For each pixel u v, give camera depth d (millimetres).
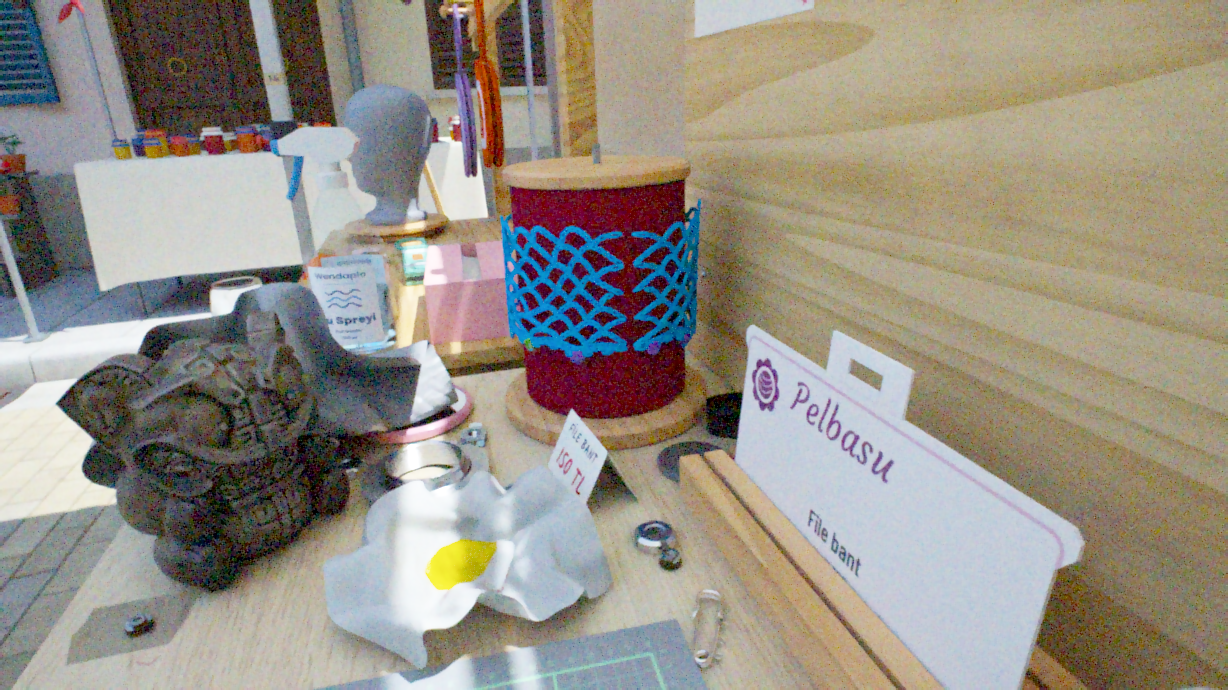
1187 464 253
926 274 374
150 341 440
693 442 536
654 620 364
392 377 579
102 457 481
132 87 4346
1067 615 313
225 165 3178
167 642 363
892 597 313
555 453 517
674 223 533
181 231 3210
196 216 3204
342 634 363
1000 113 314
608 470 513
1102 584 294
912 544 299
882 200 401
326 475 459
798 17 461
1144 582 275
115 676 342
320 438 456
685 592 383
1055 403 305
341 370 564
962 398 359
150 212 3145
